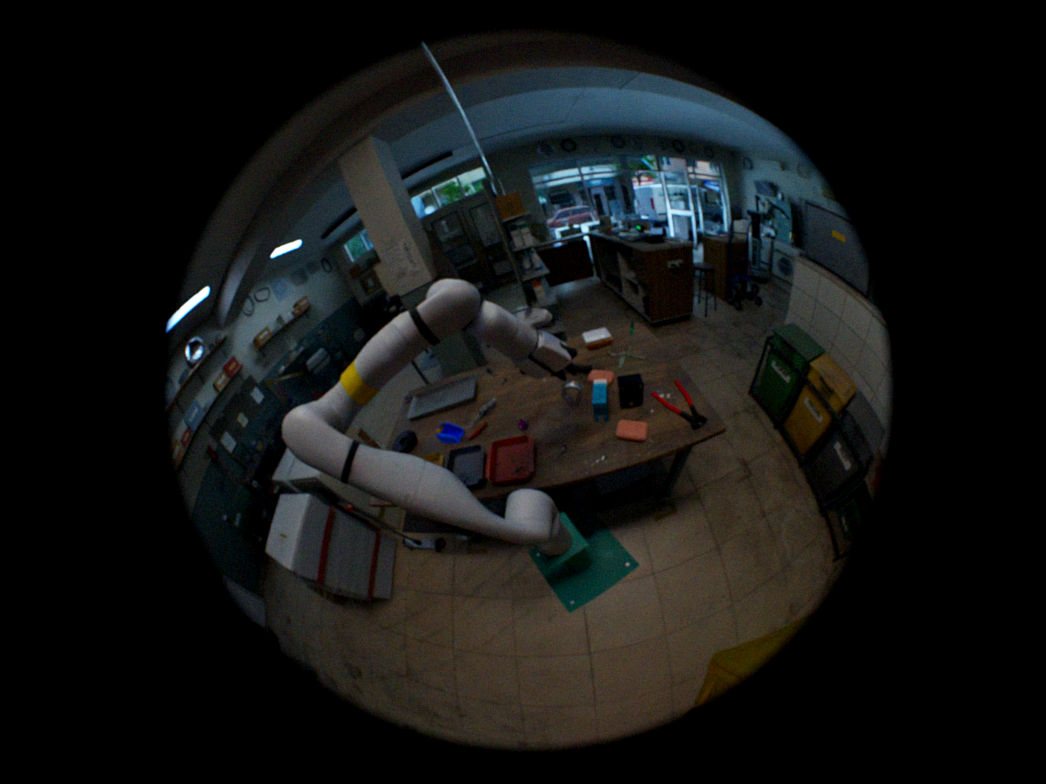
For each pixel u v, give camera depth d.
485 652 0.722
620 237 2.245
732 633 0.361
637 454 0.598
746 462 1.063
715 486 1.073
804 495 0.647
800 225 1.780
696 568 0.787
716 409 1.440
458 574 1.163
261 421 2.136
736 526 0.833
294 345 3.124
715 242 2.026
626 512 1.202
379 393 3.342
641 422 0.639
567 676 0.531
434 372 3.176
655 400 0.706
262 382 2.271
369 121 0.614
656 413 0.670
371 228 1.366
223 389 1.326
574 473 0.622
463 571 1.175
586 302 3.351
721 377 1.622
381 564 1.144
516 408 0.882
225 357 1.424
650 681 0.355
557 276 3.801
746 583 0.552
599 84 0.701
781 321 1.742
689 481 1.177
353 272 4.576
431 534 1.427
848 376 0.423
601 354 0.963
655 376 0.779
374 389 0.312
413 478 0.302
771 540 0.632
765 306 2.041
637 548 1.019
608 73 0.488
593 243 3.234
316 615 0.778
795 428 0.864
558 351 0.469
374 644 0.696
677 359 1.951
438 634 0.828
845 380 0.432
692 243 1.707
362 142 0.777
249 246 0.868
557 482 0.617
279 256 2.108
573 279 3.847
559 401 0.842
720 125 1.126
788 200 1.681
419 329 0.299
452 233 4.254
